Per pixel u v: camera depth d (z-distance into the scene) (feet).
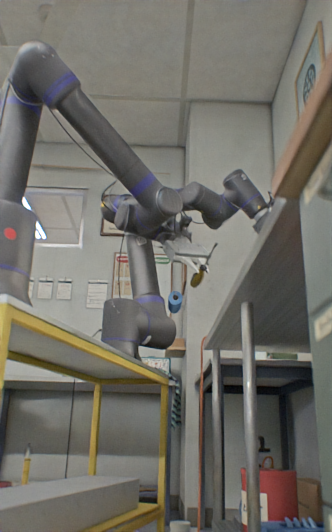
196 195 5.840
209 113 11.572
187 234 5.231
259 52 10.167
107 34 9.828
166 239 5.277
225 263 10.247
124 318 6.161
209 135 11.355
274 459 8.924
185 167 13.202
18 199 4.477
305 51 8.917
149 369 5.727
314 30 8.188
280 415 8.965
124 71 10.811
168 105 11.873
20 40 10.045
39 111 4.906
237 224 10.570
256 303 4.243
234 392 9.099
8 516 3.144
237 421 9.142
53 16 8.053
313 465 7.669
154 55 10.332
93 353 4.214
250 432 3.840
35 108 4.834
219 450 5.942
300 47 9.265
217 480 5.819
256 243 3.134
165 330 6.614
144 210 5.010
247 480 3.739
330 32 7.570
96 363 5.339
